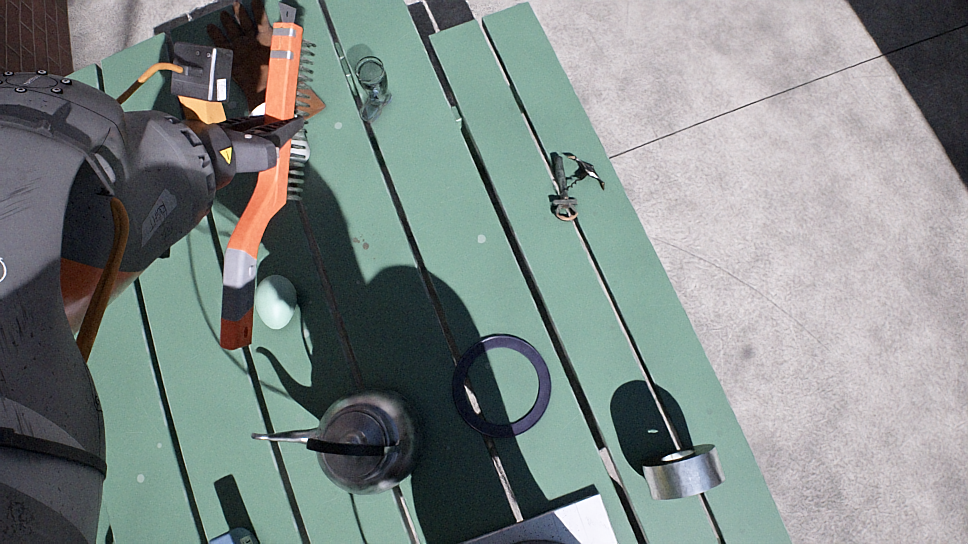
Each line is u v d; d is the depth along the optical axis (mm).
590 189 1173
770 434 1450
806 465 1427
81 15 1827
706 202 1620
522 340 799
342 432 644
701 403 1058
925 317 1526
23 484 163
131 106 909
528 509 744
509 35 1272
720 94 1713
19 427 173
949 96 1718
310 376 792
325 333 807
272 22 948
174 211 361
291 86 527
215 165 420
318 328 809
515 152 1196
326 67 922
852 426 1451
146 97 913
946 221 1602
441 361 796
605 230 1149
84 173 274
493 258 835
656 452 1036
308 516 742
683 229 1599
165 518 740
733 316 1533
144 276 831
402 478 691
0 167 215
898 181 1637
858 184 1634
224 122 497
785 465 1429
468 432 771
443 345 802
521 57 1257
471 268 831
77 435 200
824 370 1492
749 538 993
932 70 1743
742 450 1035
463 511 744
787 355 1504
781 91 1717
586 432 770
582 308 1107
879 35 1777
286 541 734
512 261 833
